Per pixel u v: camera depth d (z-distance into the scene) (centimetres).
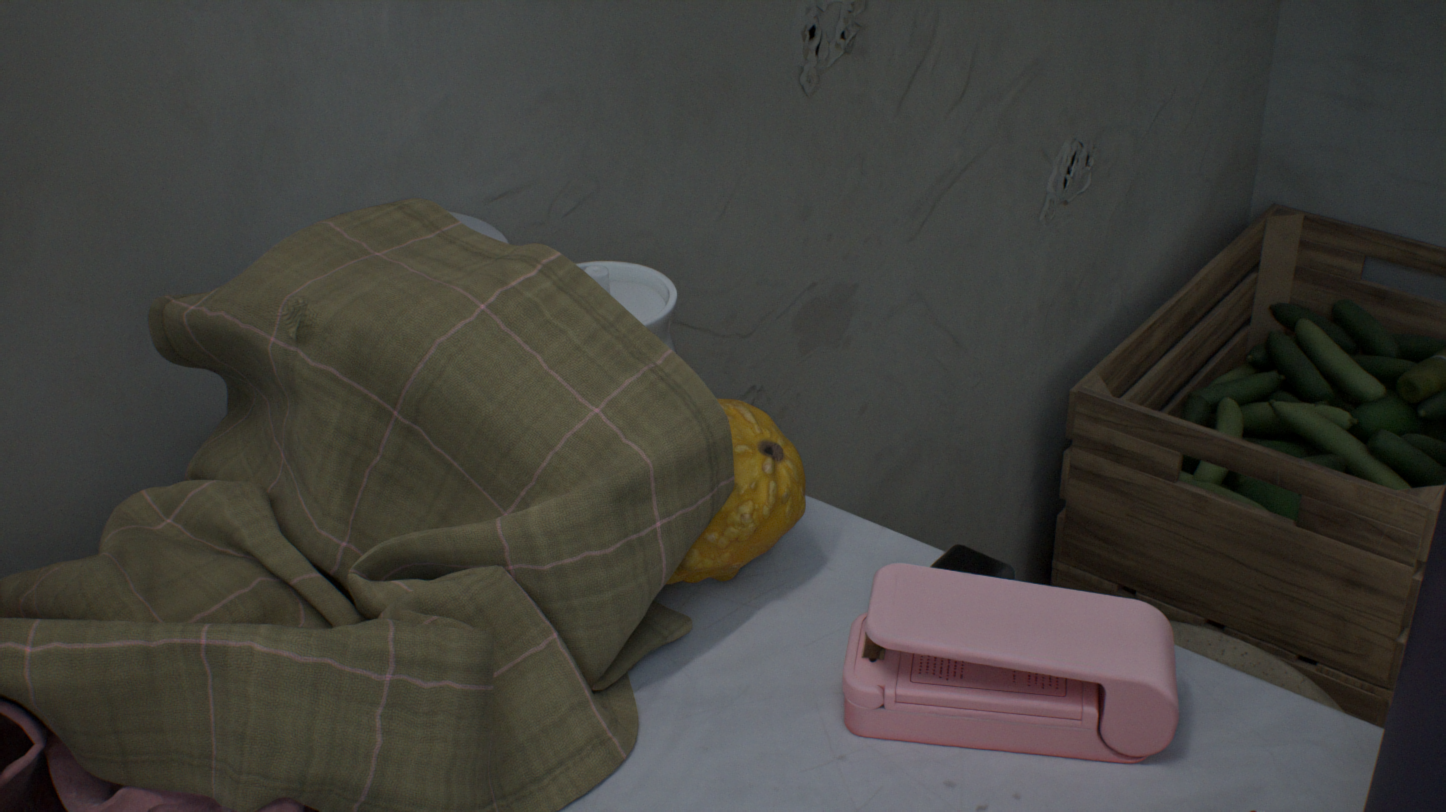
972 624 51.4
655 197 86.8
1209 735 52.6
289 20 64.2
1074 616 52.0
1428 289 160.2
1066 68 122.6
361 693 44.4
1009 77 115.5
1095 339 143.9
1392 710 44.2
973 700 51.3
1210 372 160.9
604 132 81.8
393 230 57.7
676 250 89.7
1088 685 51.5
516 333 53.8
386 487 55.6
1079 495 137.9
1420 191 156.5
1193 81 144.4
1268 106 162.3
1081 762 51.7
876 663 52.8
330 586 54.1
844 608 58.5
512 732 50.5
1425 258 155.3
